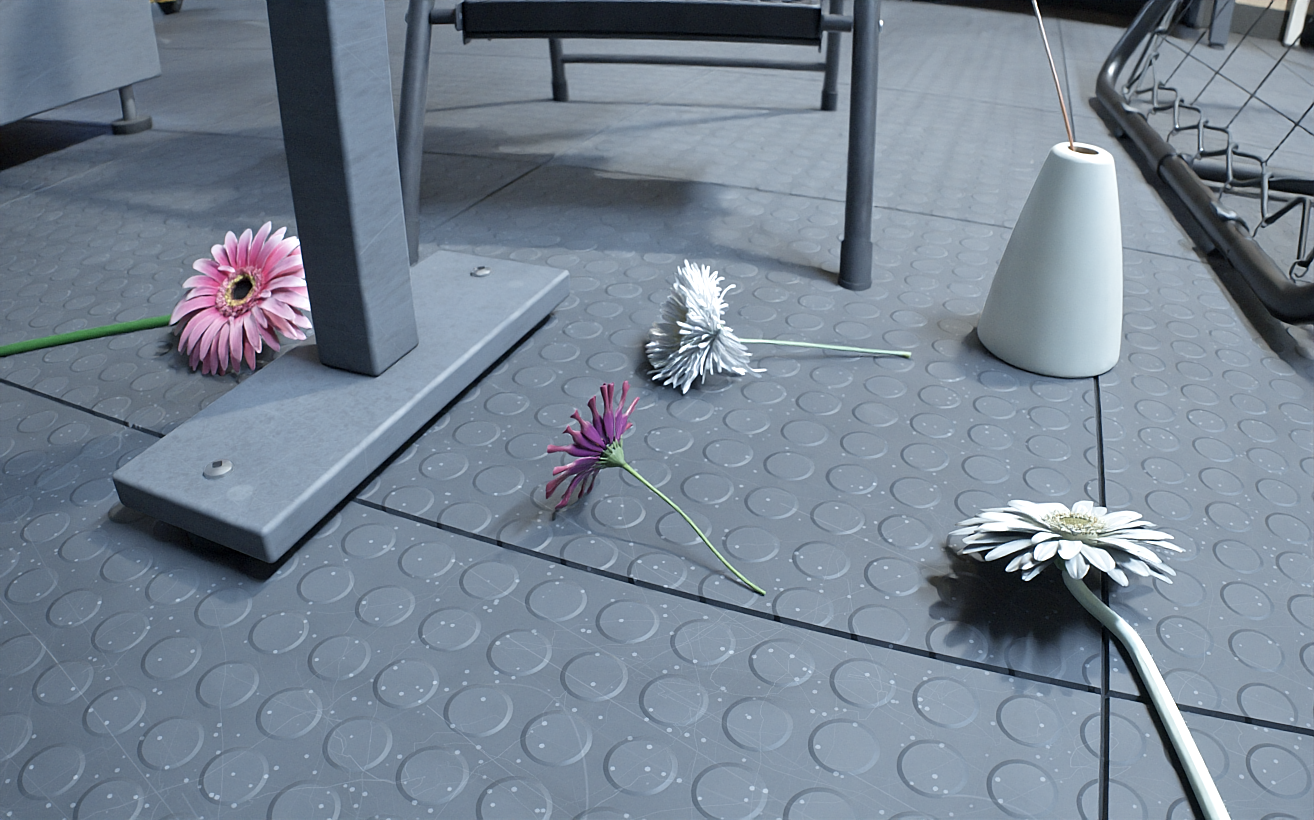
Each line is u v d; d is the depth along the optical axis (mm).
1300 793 275
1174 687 322
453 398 500
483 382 515
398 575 374
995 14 2044
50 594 348
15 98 859
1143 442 471
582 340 561
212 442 402
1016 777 290
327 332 454
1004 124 1075
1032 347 531
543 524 408
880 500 427
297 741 296
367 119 409
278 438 407
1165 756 294
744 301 613
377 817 272
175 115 1109
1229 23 1822
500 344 511
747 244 702
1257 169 863
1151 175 919
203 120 1076
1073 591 359
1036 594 370
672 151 920
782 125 1021
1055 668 333
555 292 564
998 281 551
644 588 373
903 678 331
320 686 319
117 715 297
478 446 460
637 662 338
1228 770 287
